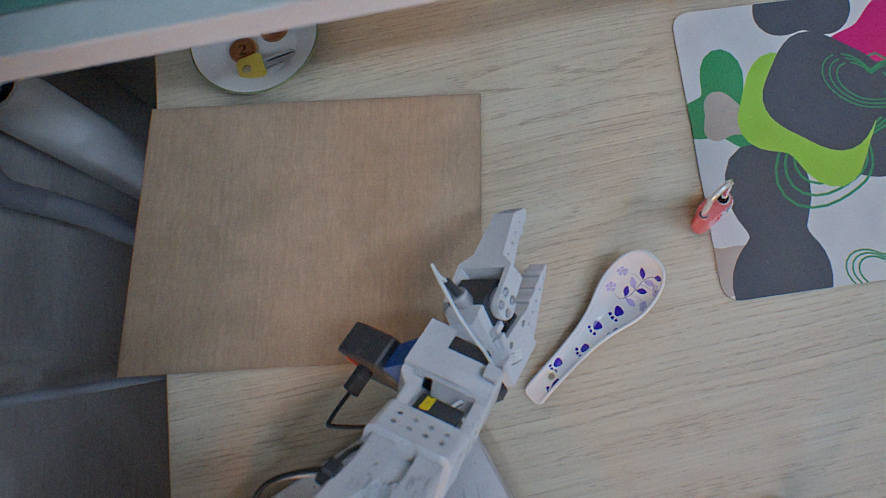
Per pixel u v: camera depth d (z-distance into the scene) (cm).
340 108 74.1
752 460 65.3
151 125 73.4
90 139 76.3
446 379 53.4
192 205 71.0
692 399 66.7
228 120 73.6
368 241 70.2
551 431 65.8
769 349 68.1
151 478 86.4
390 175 72.1
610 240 70.9
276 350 67.1
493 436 65.6
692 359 67.7
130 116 97.0
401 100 74.4
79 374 77.5
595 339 67.3
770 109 74.8
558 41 77.1
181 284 68.8
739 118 74.4
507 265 58.2
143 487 84.6
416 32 77.2
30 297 72.6
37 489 68.7
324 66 75.9
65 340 76.4
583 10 78.2
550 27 77.5
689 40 76.9
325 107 74.1
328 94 75.0
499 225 61.3
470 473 63.3
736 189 72.2
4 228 70.9
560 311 68.9
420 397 52.5
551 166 73.0
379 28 77.3
